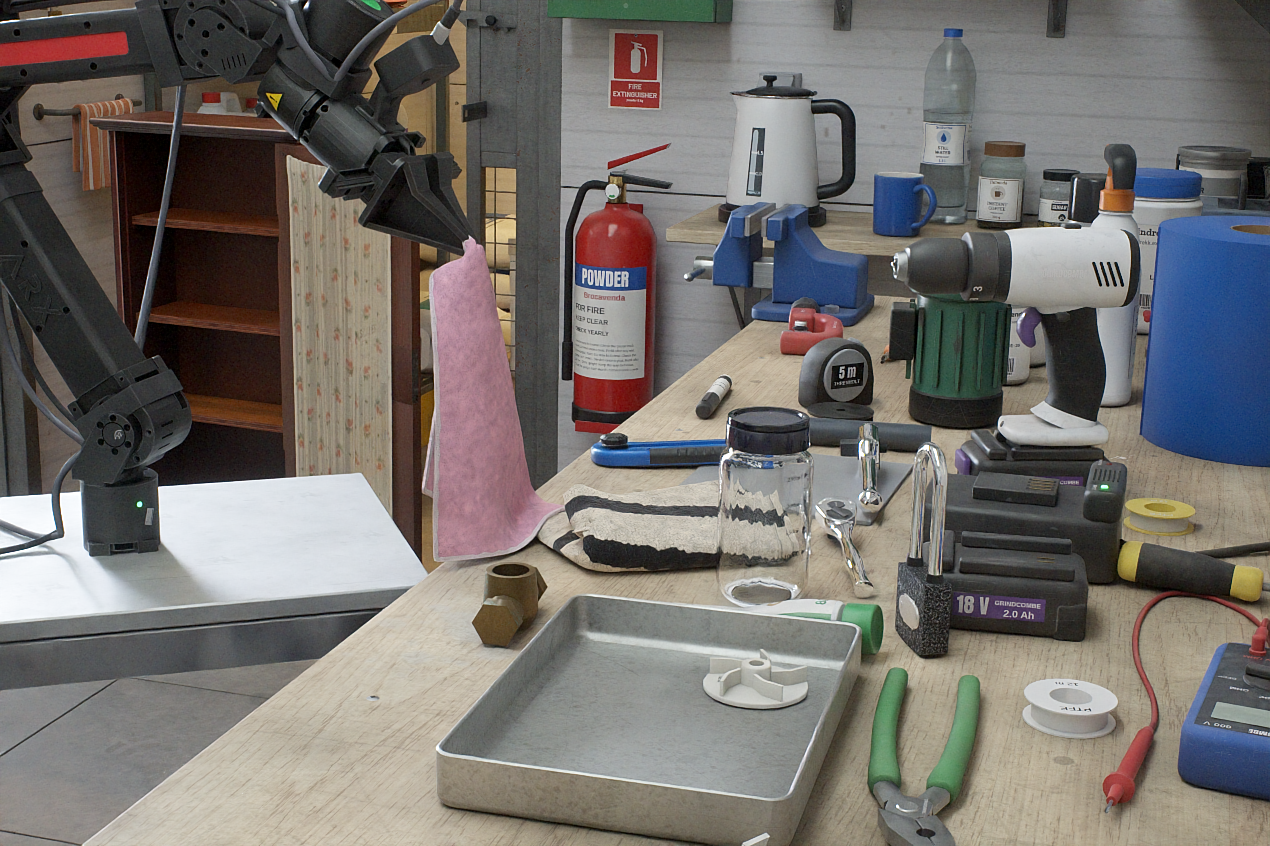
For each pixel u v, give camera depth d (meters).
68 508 1.588
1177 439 1.682
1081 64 3.060
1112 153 1.817
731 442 1.239
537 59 3.343
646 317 3.258
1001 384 1.772
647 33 3.263
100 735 3.183
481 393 1.334
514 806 0.948
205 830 0.933
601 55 3.300
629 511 1.360
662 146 3.193
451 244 1.332
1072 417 1.508
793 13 3.181
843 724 1.077
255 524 1.555
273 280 3.789
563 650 1.167
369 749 1.031
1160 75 3.027
